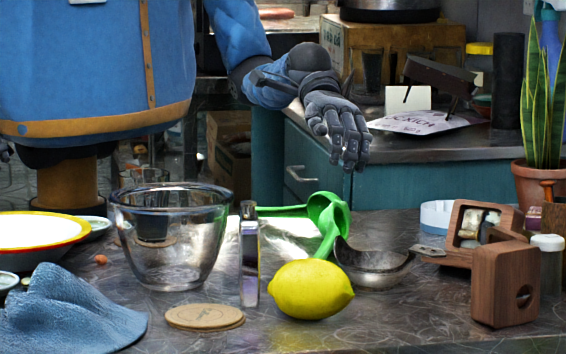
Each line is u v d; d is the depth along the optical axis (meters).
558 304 1.815
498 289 1.705
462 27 3.186
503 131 2.669
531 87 2.260
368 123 2.631
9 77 2.210
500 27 3.078
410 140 2.576
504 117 2.681
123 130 2.315
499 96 2.678
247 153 4.745
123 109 2.311
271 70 2.396
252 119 3.426
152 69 2.359
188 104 2.448
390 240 2.125
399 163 2.498
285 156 2.968
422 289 1.877
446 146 2.521
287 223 2.224
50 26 2.230
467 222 2.020
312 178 2.677
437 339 1.677
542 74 2.197
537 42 2.253
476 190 2.535
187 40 2.450
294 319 1.748
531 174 2.211
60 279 1.699
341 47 3.188
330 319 1.749
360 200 2.497
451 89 2.598
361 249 2.073
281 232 2.169
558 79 2.216
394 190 2.506
